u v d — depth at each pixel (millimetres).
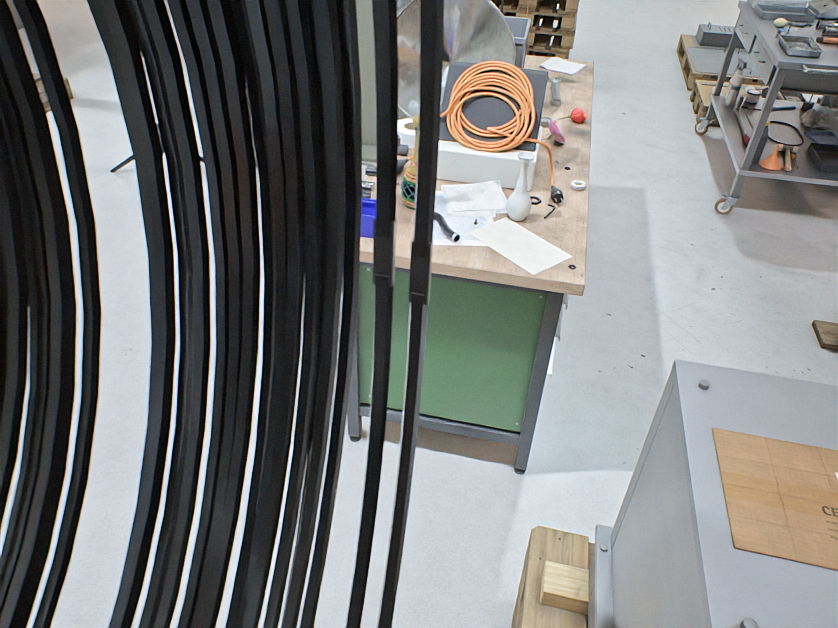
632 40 6811
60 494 907
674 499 1020
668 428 1124
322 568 958
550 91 2991
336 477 950
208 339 906
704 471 957
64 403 884
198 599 919
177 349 2833
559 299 1894
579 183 2259
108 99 4979
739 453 983
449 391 2231
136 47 723
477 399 2226
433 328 2081
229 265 848
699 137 4891
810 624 787
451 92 2266
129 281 3202
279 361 902
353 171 786
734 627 779
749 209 4042
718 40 6164
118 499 2235
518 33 2771
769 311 3228
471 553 2128
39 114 759
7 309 881
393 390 2286
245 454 911
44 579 2009
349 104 737
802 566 846
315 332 870
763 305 3265
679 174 4389
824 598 813
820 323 3119
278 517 909
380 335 767
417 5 2488
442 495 2298
